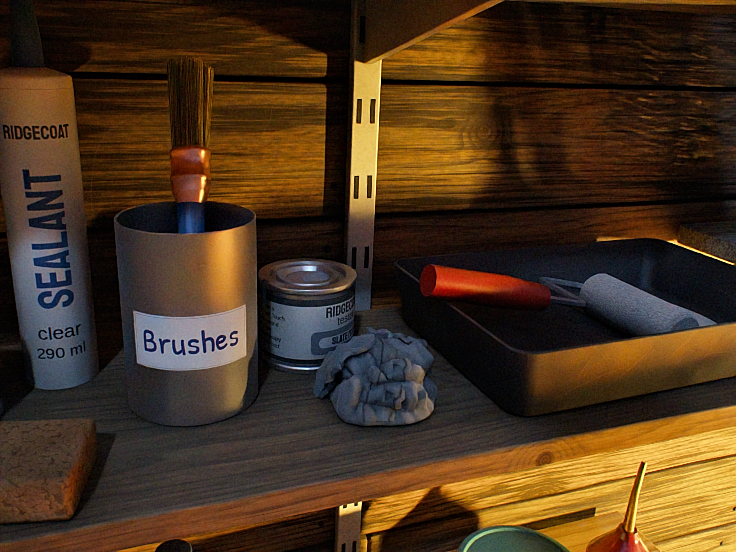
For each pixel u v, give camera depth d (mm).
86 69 498
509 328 513
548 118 645
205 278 397
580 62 638
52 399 450
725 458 905
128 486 367
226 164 554
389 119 591
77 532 335
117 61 503
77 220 443
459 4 397
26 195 419
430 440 422
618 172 694
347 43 557
